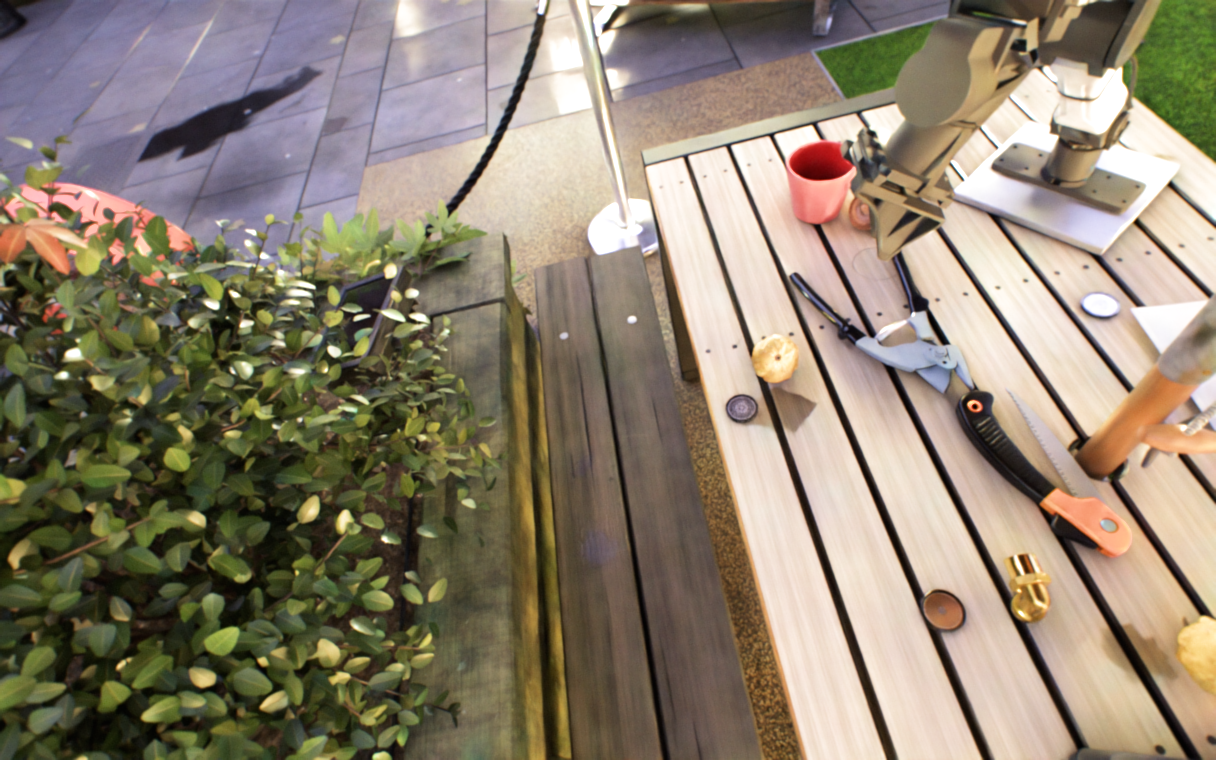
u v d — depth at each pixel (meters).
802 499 0.763
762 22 2.899
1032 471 0.687
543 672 0.995
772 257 0.988
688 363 1.723
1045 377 0.775
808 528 0.724
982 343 0.820
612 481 1.196
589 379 1.295
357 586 0.592
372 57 3.524
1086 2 0.530
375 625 0.638
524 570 1.014
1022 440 0.733
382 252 1.328
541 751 0.899
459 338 1.147
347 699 0.810
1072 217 0.894
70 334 0.540
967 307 0.857
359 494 0.638
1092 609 0.620
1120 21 0.597
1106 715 0.569
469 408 0.838
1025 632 0.623
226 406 0.563
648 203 2.244
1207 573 0.618
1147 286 0.822
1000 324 0.834
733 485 0.773
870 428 0.781
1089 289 0.837
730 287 0.983
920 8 2.709
